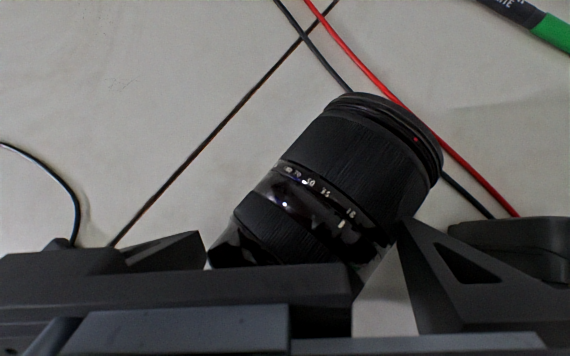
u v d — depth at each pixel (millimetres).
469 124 177
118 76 173
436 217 161
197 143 165
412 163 100
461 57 189
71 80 171
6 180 155
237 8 190
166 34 183
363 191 93
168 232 152
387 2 198
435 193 165
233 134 168
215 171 162
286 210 93
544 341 65
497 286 70
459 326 65
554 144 177
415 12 197
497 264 76
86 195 155
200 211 156
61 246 140
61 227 150
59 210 152
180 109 170
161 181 159
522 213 164
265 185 106
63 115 165
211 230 153
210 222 154
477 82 185
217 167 162
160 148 163
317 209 91
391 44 189
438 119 177
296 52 184
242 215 101
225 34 185
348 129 102
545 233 96
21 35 177
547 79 188
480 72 187
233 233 101
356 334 144
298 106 174
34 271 59
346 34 189
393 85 181
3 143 157
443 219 161
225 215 156
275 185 102
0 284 56
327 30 188
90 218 152
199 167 162
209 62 179
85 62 175
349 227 91
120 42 179
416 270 90
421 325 89
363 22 192
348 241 91
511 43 194
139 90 172
